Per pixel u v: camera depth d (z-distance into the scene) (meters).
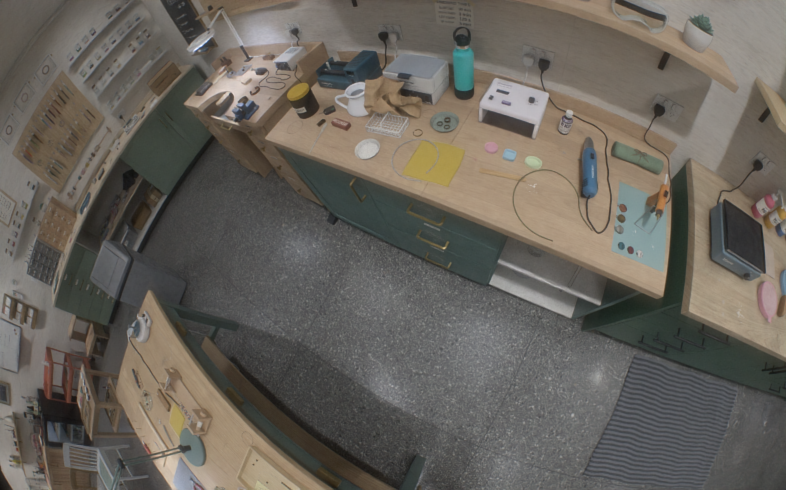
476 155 0.875
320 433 1.264
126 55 1.302
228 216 2.016
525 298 1.401
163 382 0.729
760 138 0.467
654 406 1.079
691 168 0.738
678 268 0.680
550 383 1.278
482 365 1.374
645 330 0.919
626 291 0.820
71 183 1.165
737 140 0.552
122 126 1.609
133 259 1.239
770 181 0.523
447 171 0.857
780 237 0.542
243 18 1.173
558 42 0.733
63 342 1.058
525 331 1.424
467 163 0.865
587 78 0.789
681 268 0.661
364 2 0.895
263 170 2.091
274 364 1.465
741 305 0.502
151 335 0.829
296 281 1.697
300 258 1.767
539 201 0.781
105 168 1.424
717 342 0.654
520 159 0.851
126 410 0.643
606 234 0.711
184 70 1.840
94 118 1.233
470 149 0.888
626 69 0.672
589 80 0.791
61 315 1.088
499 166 0.847
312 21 1.076
